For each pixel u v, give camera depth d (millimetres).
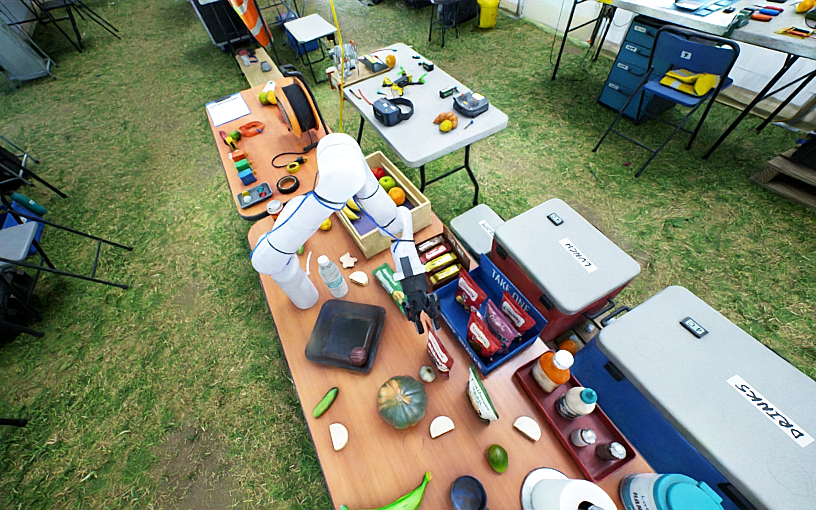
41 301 2230
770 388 894
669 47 1904
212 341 1920
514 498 778
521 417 856
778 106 2438
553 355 793
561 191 2306
